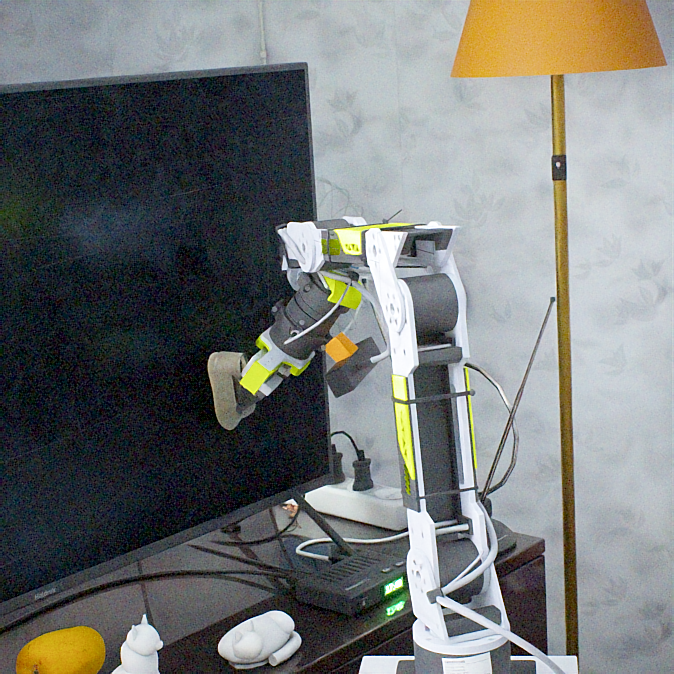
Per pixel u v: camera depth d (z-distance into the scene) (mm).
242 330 1752
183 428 1693
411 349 1333
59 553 1570
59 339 1542
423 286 1339
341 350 1627
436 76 2494
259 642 1493
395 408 1380
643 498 2584
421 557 1362
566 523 2384
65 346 1549
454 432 1396
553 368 2565
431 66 2492
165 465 1676
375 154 2545
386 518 1903
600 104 2449
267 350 1639
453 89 2493
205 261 1694
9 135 1469
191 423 1702
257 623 1525
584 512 2612
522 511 2635
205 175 1681
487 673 1344
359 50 2511
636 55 2105
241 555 1844
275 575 1735
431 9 2471
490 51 2126
